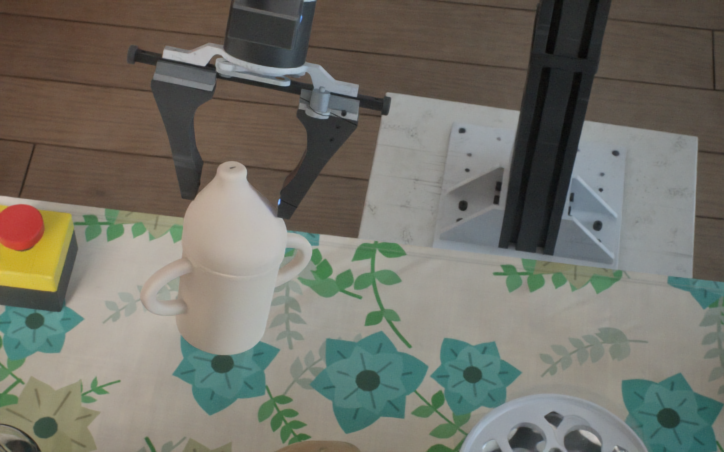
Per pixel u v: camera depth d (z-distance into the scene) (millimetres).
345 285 1372
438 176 1757
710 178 2369
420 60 2487
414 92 2448
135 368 1316
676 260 1701
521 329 1352
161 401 1298
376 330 1346
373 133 2397
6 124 2383
